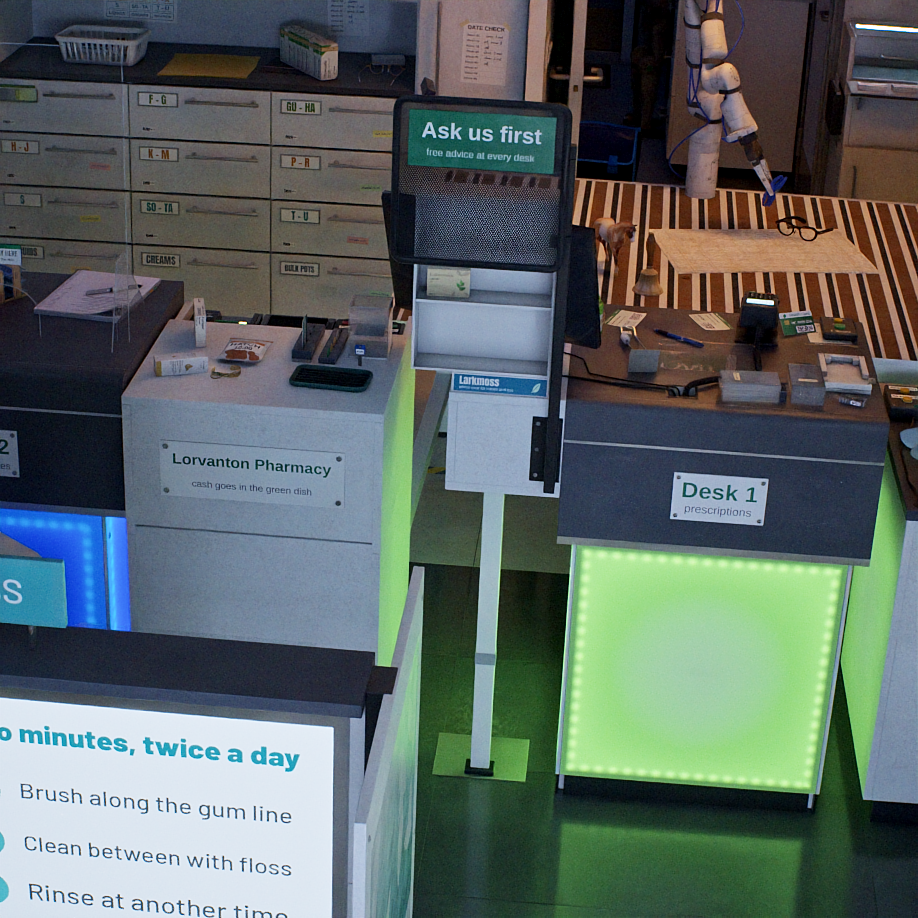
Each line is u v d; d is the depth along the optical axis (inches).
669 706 173.14
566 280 155.19
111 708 102.04
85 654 103.07
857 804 178.53
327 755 102.01
